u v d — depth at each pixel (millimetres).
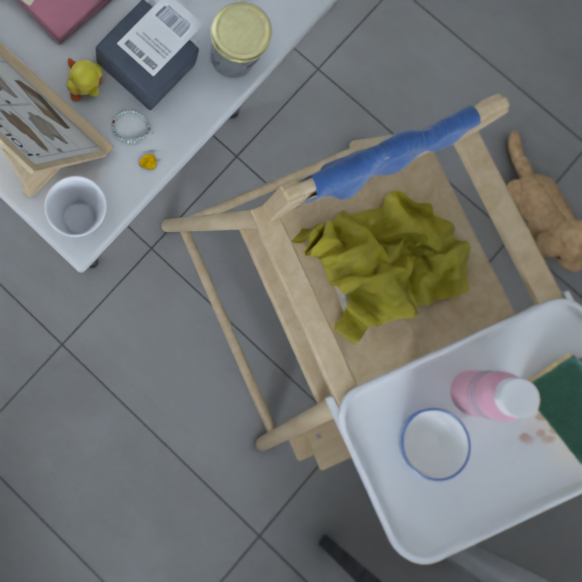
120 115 1424
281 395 2053
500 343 1349
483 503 1301
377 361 1524
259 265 1556
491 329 1338
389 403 1329
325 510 2002
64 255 1378
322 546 1953
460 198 2156
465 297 1549
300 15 1463
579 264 1958
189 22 1378
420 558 1269
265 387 2057
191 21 1378
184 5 1464
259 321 2088
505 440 1320
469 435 1320
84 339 2075
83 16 1434
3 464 2014
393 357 1526
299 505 2003
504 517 1296
